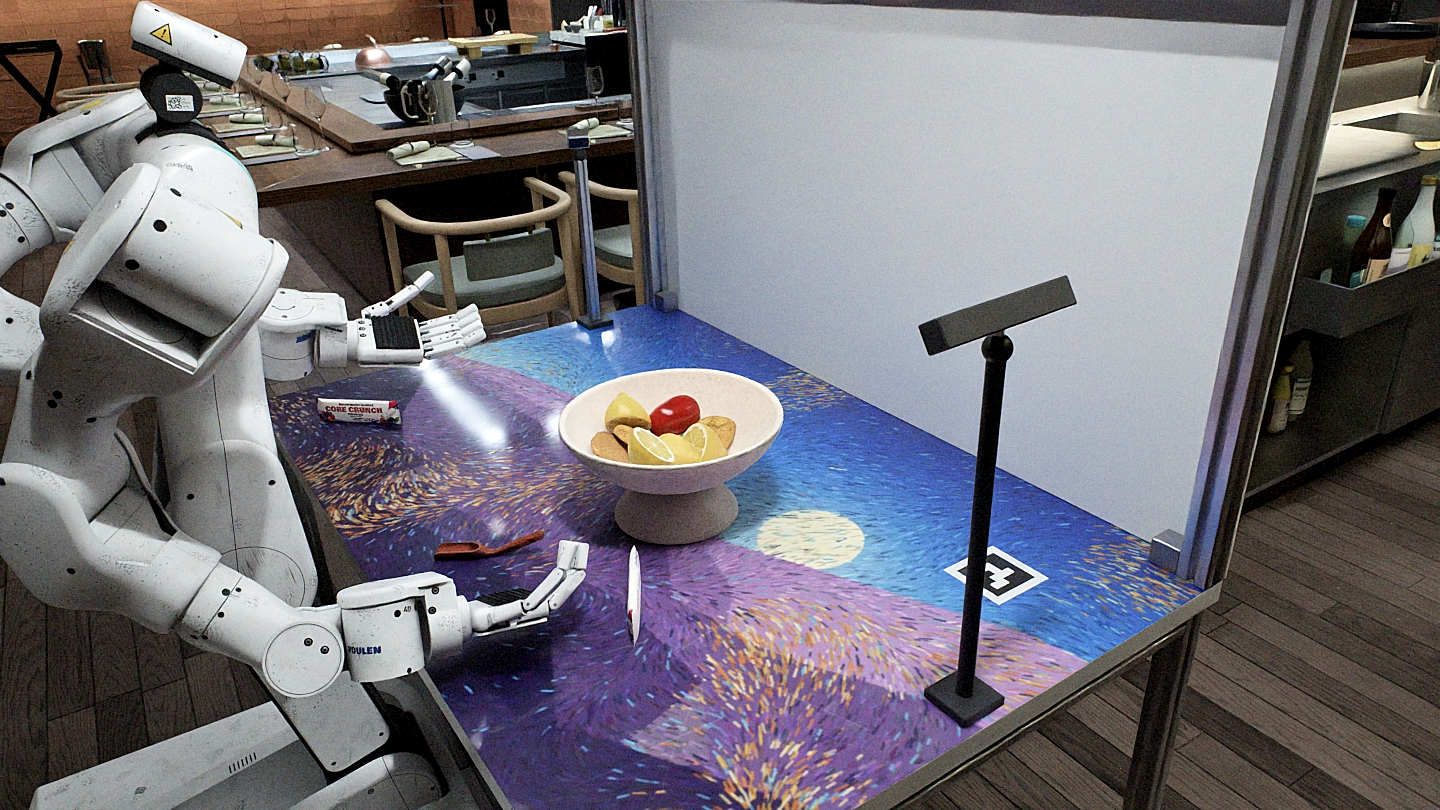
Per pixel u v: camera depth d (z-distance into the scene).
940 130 1.411
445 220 3.967
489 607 1.090
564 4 7.653
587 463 1.258
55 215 1.120
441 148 3.641
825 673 1.095
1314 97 0.958
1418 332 2.690
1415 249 2.344
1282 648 2.166
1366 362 2.783
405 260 3.939
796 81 1.643
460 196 3.965
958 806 1.807
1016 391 1.425
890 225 1.549
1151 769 1.345
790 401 1.732
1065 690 1.087
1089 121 1.209
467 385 1.841
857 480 1.476
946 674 1.087
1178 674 1.272
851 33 1.506
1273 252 1.027
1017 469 1.464
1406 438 3.005
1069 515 1.370
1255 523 2.613
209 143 0.954
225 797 1.379
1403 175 2.320
